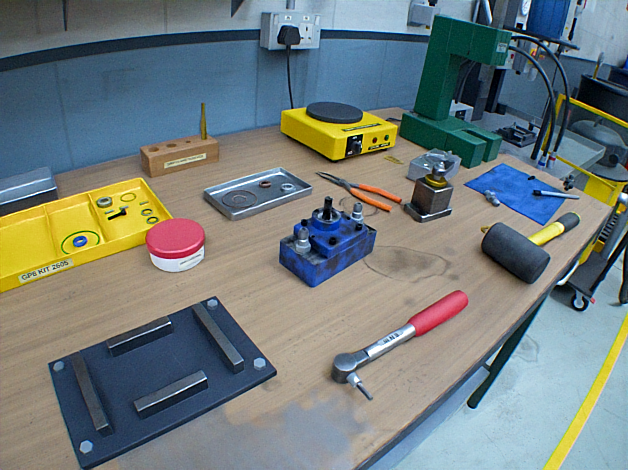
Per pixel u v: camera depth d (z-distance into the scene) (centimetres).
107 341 36.4
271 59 90.0
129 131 76.6
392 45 113.1
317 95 105.0
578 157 127.2
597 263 195.2
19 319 39.6
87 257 49.2
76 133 69.1
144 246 54.2
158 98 77.2
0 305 40.7
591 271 188.1
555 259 61.7
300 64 96.1
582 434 122.4
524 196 80.7
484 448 119.3
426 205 66.6
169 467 29.2
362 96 116.3
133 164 75.5
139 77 72.1
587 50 235.6
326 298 49.5
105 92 69.0
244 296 48.3
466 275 55.9
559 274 59.1
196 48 76.8
